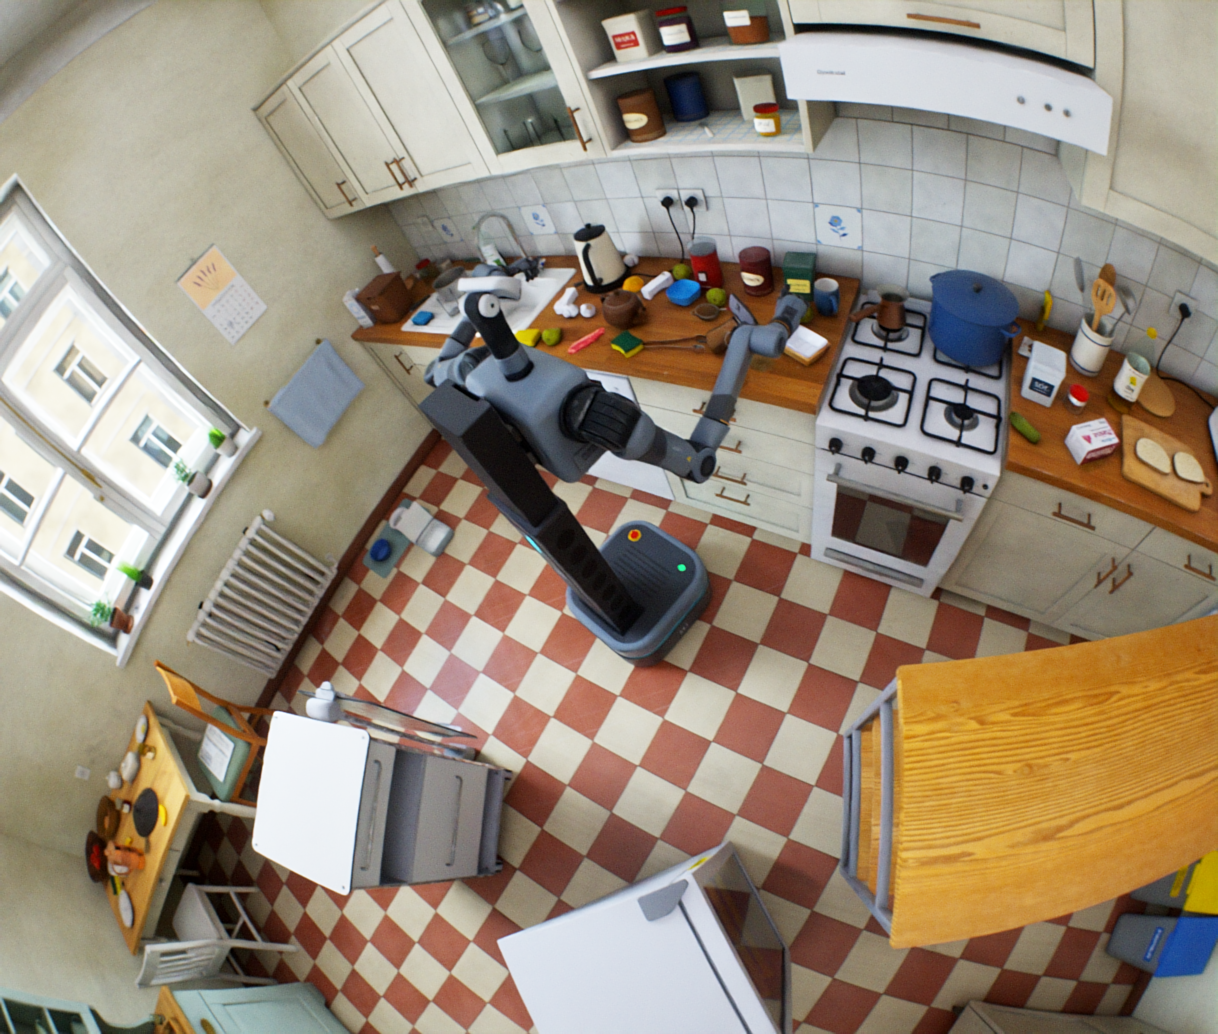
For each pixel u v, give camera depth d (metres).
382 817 1.134
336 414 2.310
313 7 1.087
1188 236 0.424
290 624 2.293
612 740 1.813
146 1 0.599
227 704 1.950
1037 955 0.845
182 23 0.829
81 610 1.453
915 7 0.467
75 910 0.900
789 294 1.197
